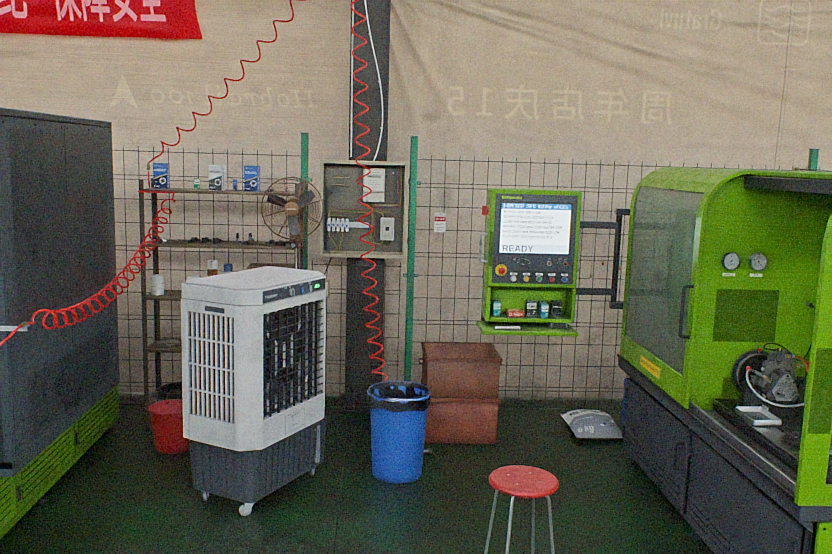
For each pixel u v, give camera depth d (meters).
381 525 3.832
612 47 5.562
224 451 3.836
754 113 5.695
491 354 5.218
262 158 5.569
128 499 4.034
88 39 5.371
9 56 5.354
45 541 3.579
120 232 5.591
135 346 5.728
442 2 5.457
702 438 3.509
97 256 3.649
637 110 5.650
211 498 4.075
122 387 5.770
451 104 5.577
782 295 3.667
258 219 5.632
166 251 5.631
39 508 3.904
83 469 4.394
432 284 5.779
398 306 5.793
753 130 5.717
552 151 5.666
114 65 5.406
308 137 5.123
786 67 5.649
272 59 5.463
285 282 3.881
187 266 5.657
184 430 3.930
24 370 2.903
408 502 4.097
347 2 5.434
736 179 3.568
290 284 3.899
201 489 3.960
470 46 5.519
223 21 5.401
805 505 2.698
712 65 5.619
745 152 5.746
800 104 5.701
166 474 4.360
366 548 3.603
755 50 5.624
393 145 5.603
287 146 5.567
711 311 3.660
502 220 4.414
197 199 5.586
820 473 2.682
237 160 5.559
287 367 3.944
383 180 5.182
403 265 5.744
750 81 5.647
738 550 3.224
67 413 3.325
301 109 5.528
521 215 4.416
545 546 3.672
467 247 5.748
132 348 5.729
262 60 5.461
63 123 3.219
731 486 3.305
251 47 5.441
